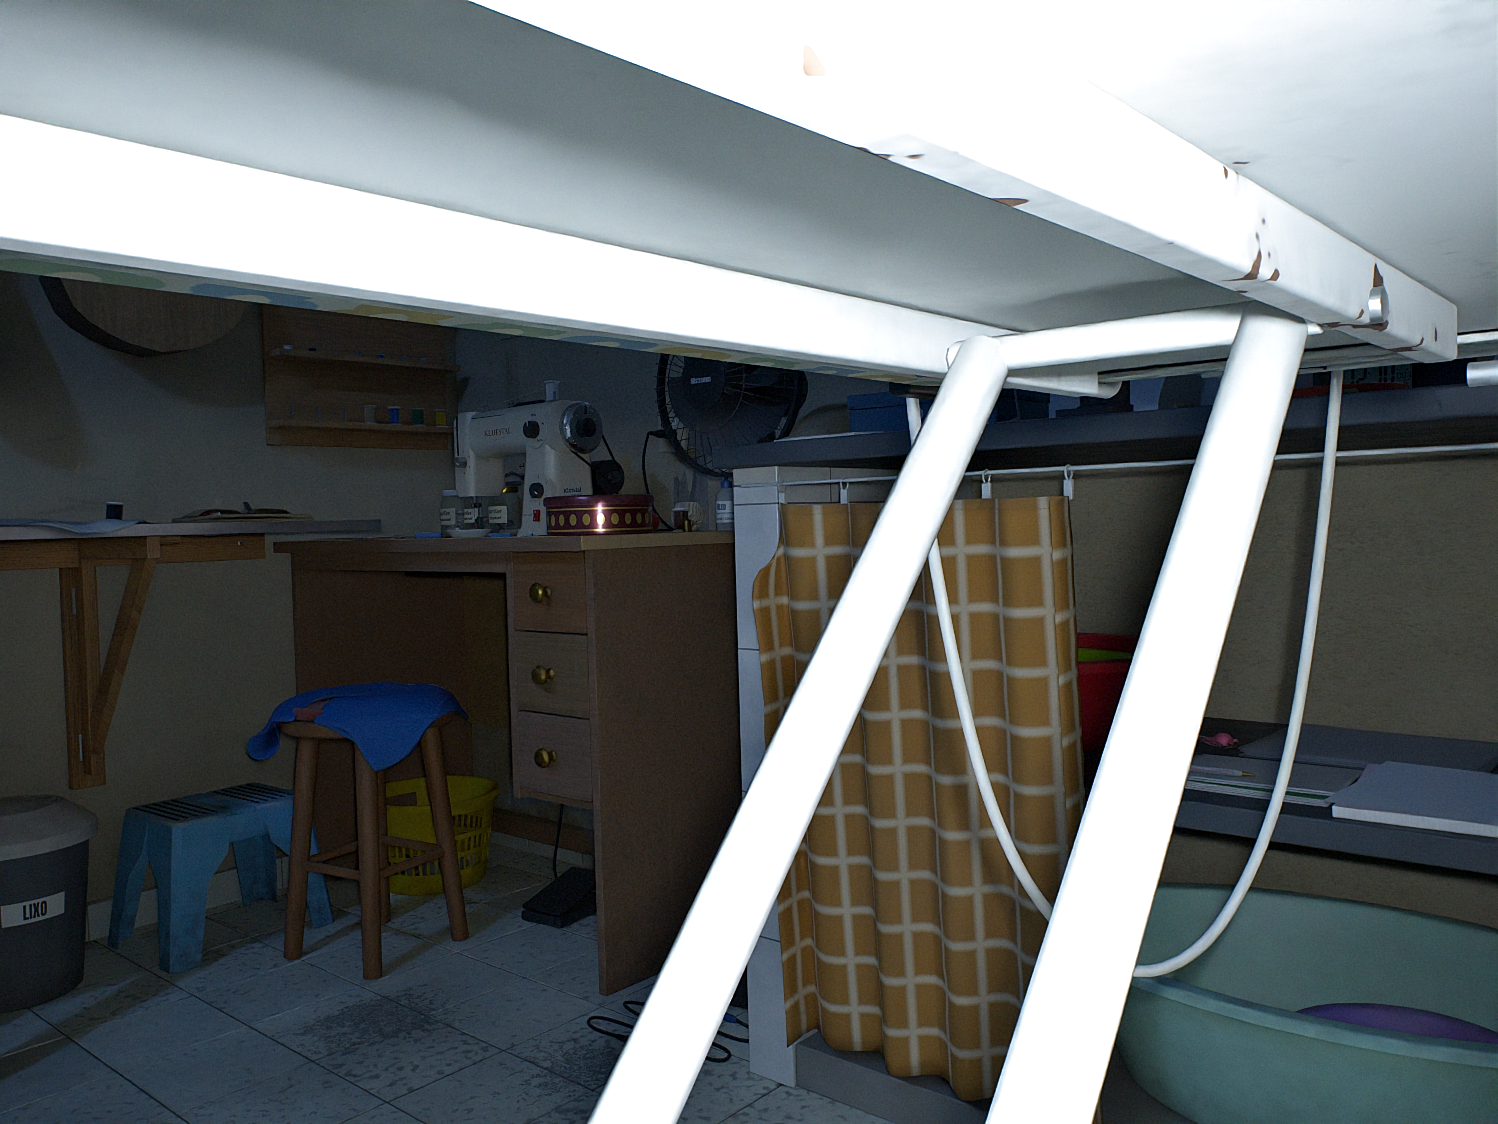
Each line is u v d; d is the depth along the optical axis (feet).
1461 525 4.935
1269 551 5.444
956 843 4.491
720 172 0.772
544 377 8.805
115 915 7.295
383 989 6.514
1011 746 4.331
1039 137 0.567
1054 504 4.017
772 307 1.094
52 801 6.724
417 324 9.195
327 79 0.594
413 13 0.521
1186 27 0.559
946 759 4.470
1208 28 0.561
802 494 5.300
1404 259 1.110
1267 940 5.196
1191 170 0.718
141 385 7.687
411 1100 5.247
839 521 4.815
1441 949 4.806
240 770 8.187
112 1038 5.978
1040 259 1.065
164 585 7.792
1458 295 1.314
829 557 4.833
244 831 7.249
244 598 8.205
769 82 0.430
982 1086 4.573
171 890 6.895
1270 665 5.463
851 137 0.495
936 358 1.311
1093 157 0.612
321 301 1.124
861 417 5.852
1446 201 0.899
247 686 8.221
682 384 6.111
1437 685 5.017
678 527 7.023
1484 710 4.907
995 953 4.537
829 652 1.083
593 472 7.427
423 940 7.273
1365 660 5.197
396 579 8.940
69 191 0.639
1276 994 5.136
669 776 6.686
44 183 0.630
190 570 7.921
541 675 6.406
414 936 7.367
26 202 0.623
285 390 8.374
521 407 7.382
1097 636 5.705
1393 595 5.114
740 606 5.328
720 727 7.014
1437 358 1.323
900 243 0.987
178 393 7.867
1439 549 4.992
